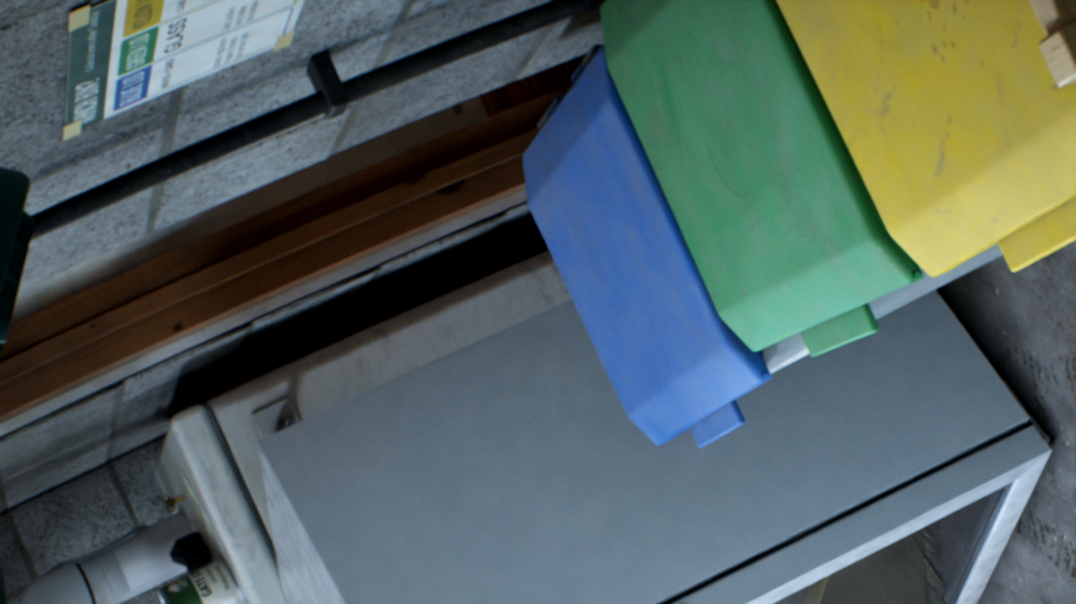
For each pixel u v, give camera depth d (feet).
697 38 5.457
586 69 6.390
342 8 5.605
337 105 5.948
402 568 7.762
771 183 5.461
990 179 4.496
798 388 8.329
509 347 8.234
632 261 6.615
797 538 8.107
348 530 7.798
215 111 6.014
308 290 10.548
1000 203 4.546
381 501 7.869
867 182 4.988
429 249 10.785
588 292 7.116
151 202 6.761
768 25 5.066
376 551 7.777
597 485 8.021
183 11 4.890
